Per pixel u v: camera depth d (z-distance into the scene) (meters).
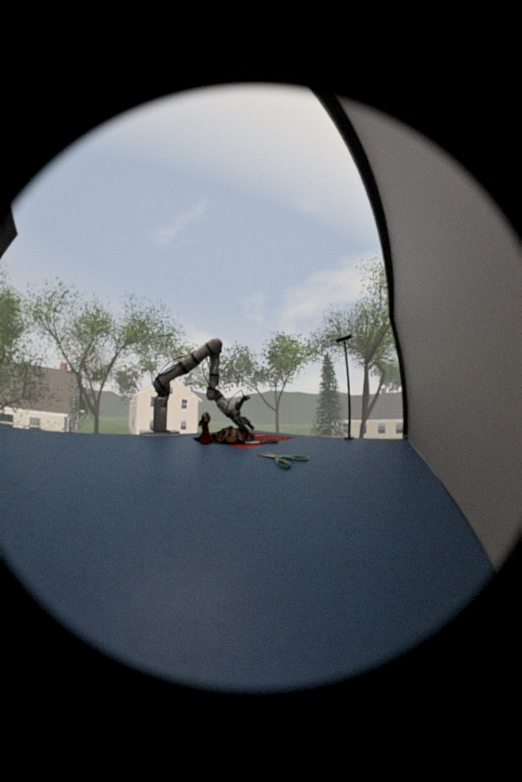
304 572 0.109
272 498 0.291
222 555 0.137
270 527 0.198
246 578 0.105
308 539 0.164
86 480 0.223
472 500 0.084
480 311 0.081
